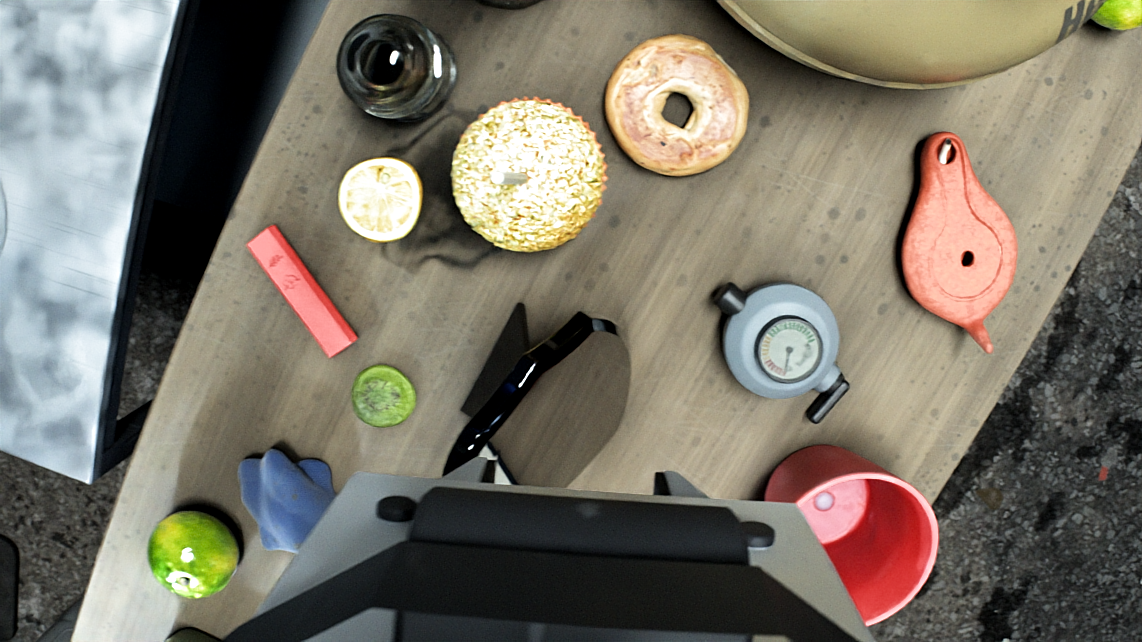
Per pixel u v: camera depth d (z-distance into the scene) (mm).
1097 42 538
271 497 586
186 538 571
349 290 584
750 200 567
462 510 98
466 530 95
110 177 654
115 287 673
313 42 549
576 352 448
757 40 545
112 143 648
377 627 97
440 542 93
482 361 593
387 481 139
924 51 375
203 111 1242
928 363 588
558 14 543
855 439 601
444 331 589
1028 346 585
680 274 578
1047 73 544
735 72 549
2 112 642
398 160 562
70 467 708
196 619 641
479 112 557
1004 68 398
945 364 588
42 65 634
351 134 561
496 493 103
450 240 575
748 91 552
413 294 584
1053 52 540
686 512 101
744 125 532
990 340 584
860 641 100
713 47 546
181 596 637
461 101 556
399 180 563
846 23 373
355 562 112
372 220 569
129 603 640
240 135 1249
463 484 141
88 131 646
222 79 1232
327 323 577
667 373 593
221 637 644
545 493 140
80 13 625
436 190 568
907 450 602
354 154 564
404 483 139
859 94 550
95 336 682
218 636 644
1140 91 544
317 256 579
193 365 597
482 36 547
